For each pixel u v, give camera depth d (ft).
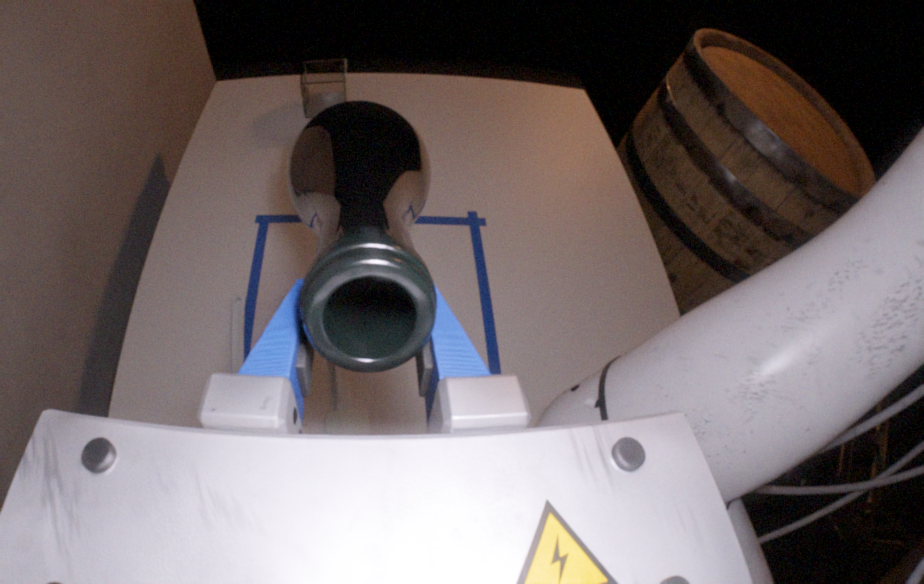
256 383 0.246
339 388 1.511
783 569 2.754
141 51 2.200
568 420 0.820
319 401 1.511
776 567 2.784
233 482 0.173
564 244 1.906
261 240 1.854
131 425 0.188
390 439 0.198
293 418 0.258
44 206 1.543
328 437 0.199
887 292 0.329
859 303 0.368
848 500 0.687
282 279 1.759
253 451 0.187
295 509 0.167
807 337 0.433
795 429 0.439
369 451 0.192
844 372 0.381
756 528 3.059
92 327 1.970
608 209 2.037
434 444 0.197
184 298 1.695
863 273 0.368
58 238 1.667
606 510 0.168
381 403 1.517
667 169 2.638
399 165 0.563
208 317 1.657
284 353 0.284
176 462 0.176
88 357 1.919
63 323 1.716
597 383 0.814
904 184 0.313
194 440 0.187
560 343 1.655
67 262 1.749
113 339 2.180
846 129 2.095
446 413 0.242
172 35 2.562
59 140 1.592
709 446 0.538
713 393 0.545
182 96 2.904
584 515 0.167
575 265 1.850
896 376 0.328
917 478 2.903
